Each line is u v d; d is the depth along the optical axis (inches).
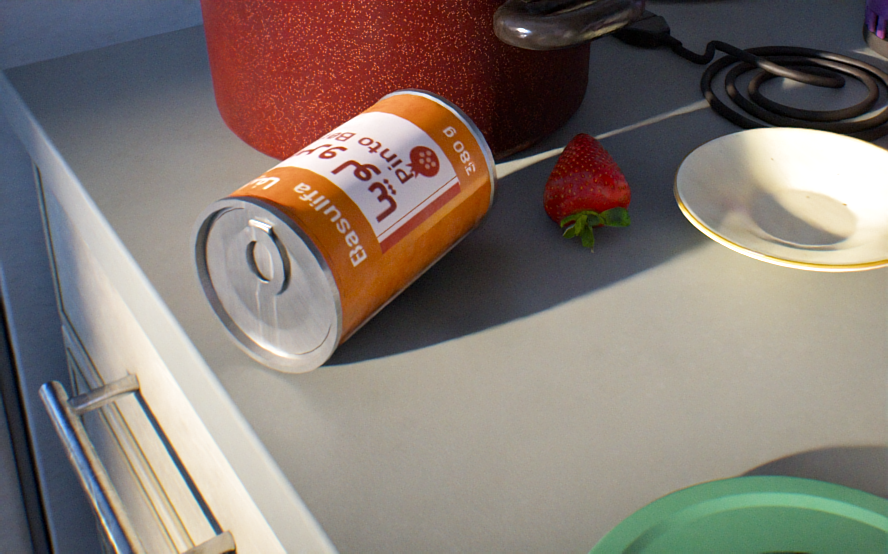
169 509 23.17
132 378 23.31
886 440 16.08
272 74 21.93
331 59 21.32
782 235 20.53
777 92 26.48
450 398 16.75
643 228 21.05
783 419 16.44
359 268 16.53
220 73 23.29
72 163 22.96
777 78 27.19
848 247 19.83
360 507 14.82
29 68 27.09
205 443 19.80
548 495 15.05
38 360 32.68
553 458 15.67
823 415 16.53
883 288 19.43
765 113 25.00
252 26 21.74
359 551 14.17
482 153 19.28
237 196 16.49
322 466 15.47
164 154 23.35
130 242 20.38
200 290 17.50
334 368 17.33
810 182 22.12
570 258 20.12
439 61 21.48
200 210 21.40
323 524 14.55
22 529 34.05
